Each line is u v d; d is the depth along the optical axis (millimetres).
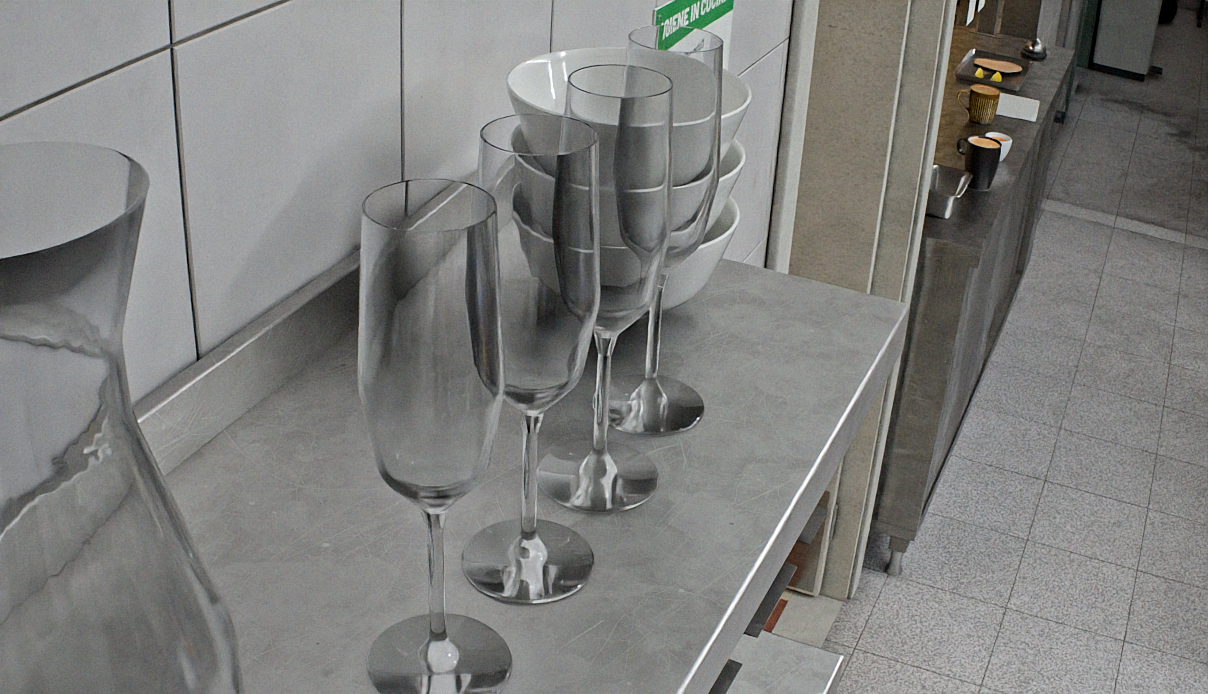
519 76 804
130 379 642
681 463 697
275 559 608
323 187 761
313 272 774
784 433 728
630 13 1111
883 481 3144
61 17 535
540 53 976
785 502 672
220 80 649
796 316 846
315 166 748
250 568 600
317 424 708
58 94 549
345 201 787
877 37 2533
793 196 1698
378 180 815
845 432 755
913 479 3108
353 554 615
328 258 785
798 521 690
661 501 667
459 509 651
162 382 666
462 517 646
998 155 3037
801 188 2738
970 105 3486
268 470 668
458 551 623
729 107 811
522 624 582
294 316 734
